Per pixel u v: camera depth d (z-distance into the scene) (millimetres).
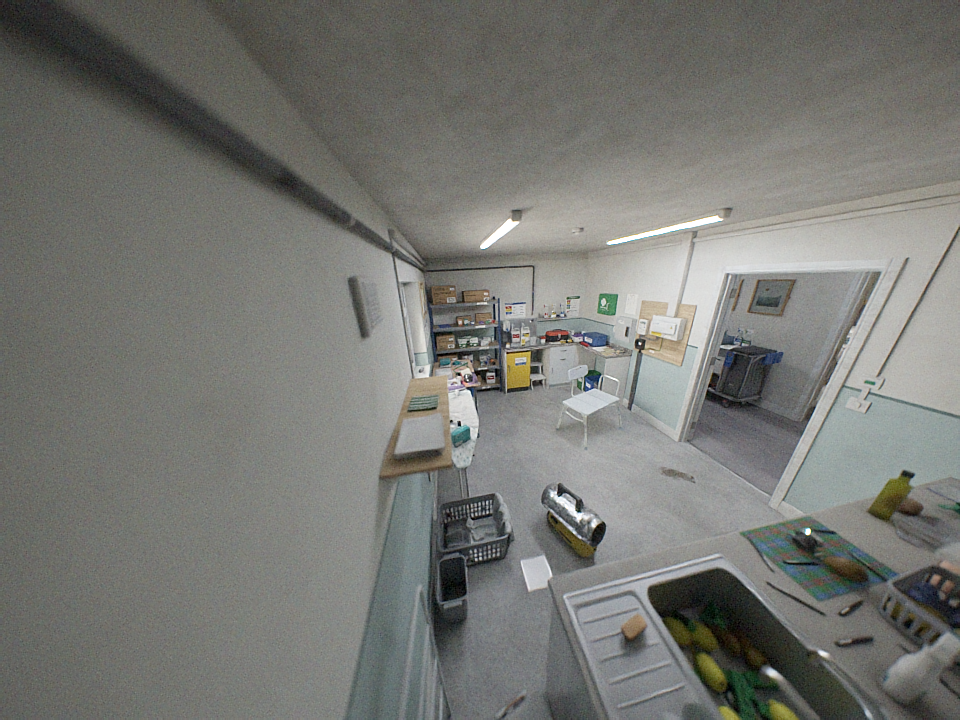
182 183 265
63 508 164
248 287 343
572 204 1320
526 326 4572
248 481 312
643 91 512
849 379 1598
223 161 321
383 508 818
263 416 347
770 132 692
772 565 955
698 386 2652
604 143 713
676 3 343
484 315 4164
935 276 1274
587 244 3140
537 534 1961
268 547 332
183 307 254
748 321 3588
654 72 464
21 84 163
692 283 2559
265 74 423
